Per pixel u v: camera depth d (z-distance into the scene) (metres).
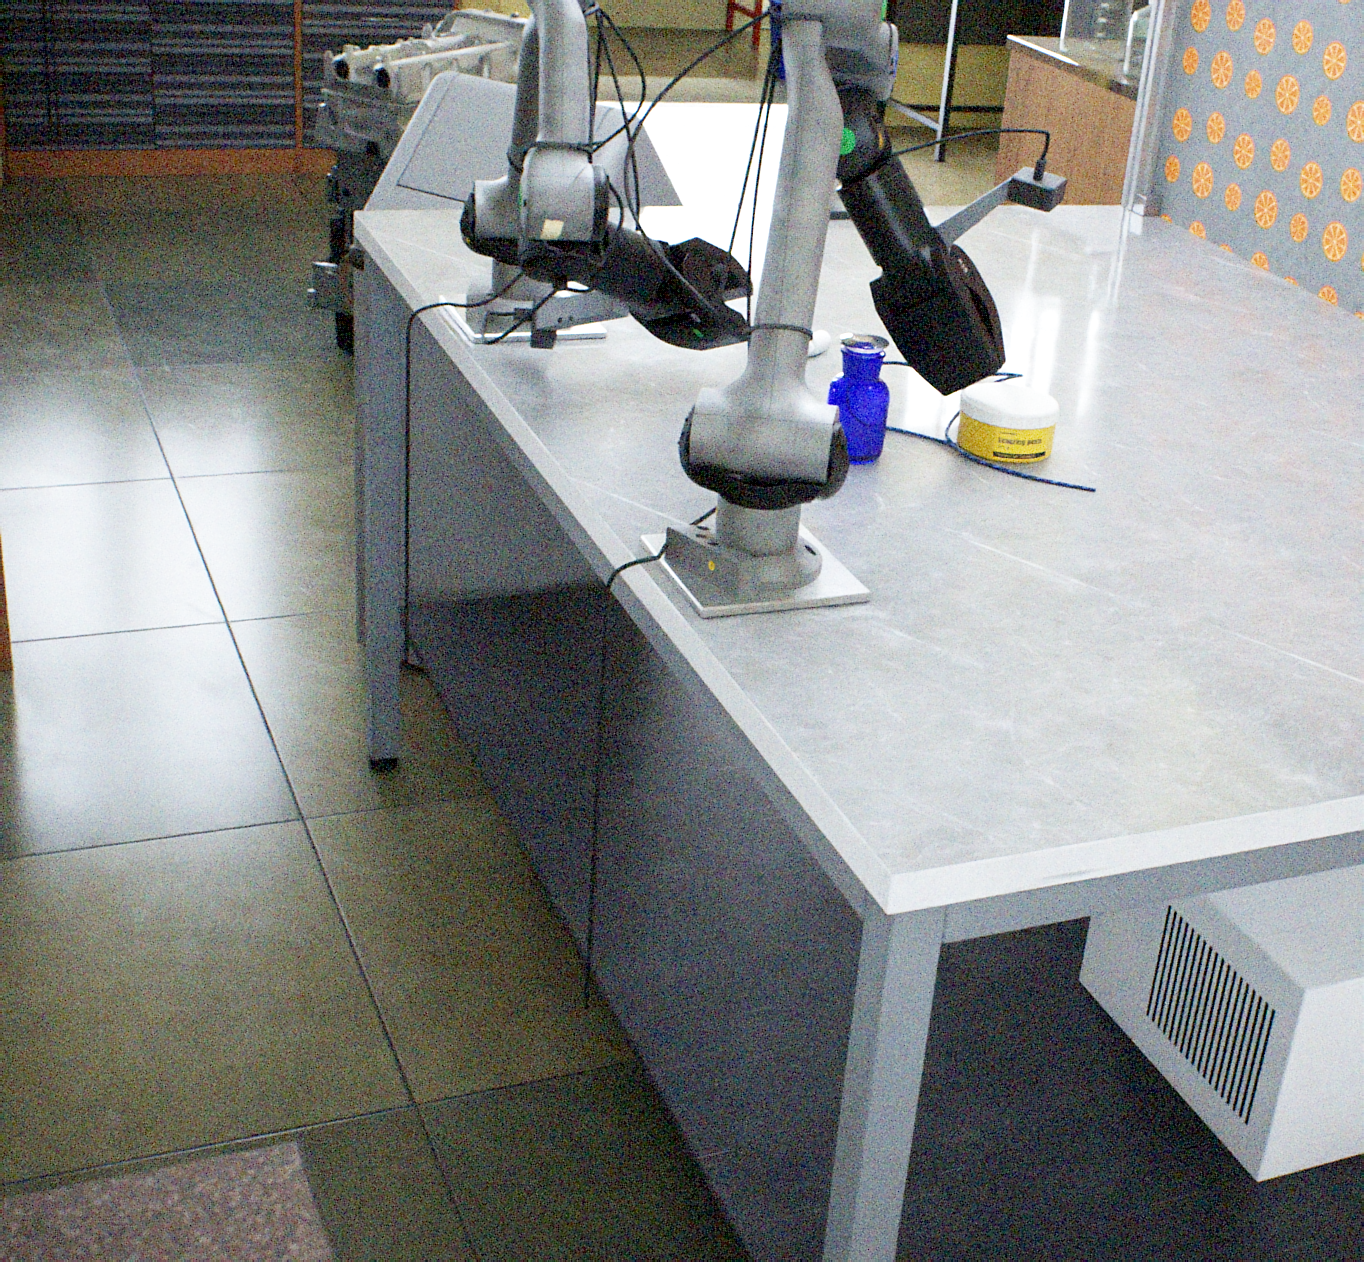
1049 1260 1.672
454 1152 2.043
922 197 6.042
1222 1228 1.731
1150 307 2.392
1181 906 1.856
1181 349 2.249
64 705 2.759
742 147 6.388
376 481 2.506
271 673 2.910
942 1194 1.731
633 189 2.688
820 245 1.518
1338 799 1.344
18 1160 1.953
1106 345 2.229
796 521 1.534
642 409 1.873
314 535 3.358
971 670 1.457
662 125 6.555
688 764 2.349
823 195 1.516
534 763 2.311
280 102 5.382
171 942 2.303
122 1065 2.100
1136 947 1.935
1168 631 1.557
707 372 1.990
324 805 2.606
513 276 2.021
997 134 7.037
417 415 2.774
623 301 1.843
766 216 2.576
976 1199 1.730
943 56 6.930
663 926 2.047
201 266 4.638
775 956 2.022
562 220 1.667
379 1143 2.041
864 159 1.758
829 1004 1.960
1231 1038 1.804
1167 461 1.908
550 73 1.662
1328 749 1.408
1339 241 2.482
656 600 1.532
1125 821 1.286
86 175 5.246
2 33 4.995
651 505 1.667
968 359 1.807
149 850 2.466
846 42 1.535
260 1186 0.706
